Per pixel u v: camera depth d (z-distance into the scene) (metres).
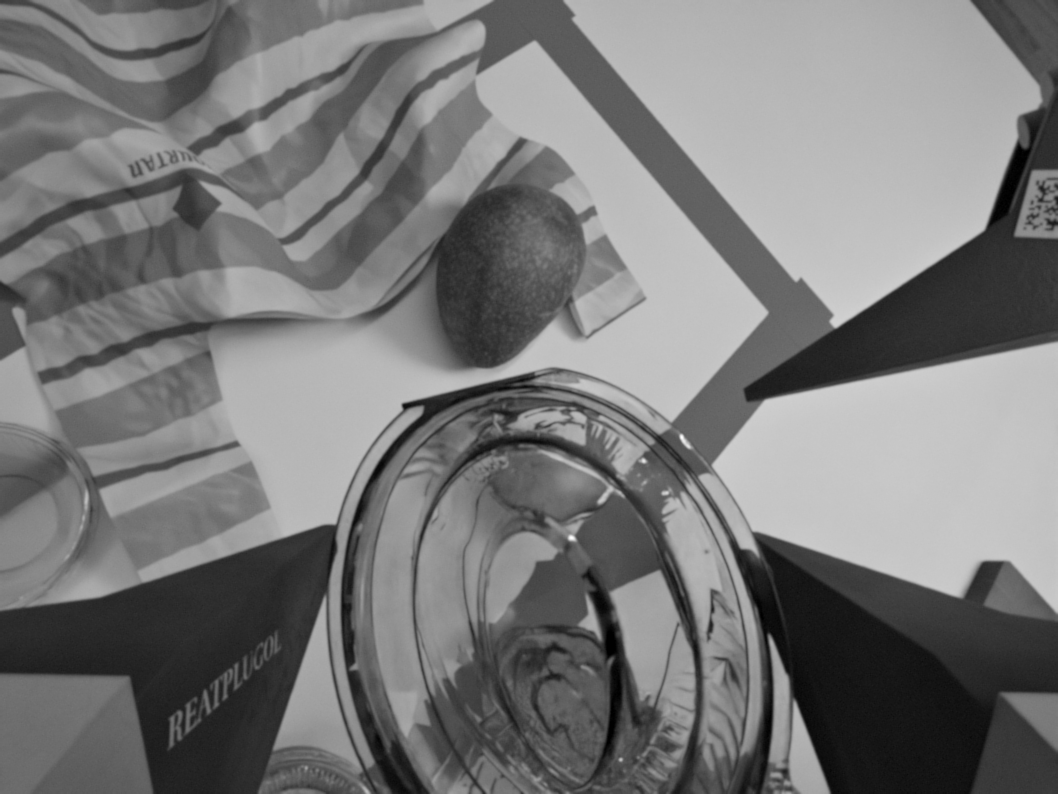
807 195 0.469
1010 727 0.054
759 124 0.470
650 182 0.426
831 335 0.101
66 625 0.068
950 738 0.061
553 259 0.299
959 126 0.546
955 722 0.060
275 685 0.089
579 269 0.317
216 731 0.072
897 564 0.419
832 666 0.084
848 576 0.090
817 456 0.418
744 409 0.408
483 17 0.413
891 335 0.095
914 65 0.545
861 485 0.424
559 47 0.427
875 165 0.500
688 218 0.429
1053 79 0.087
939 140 0.533
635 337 0.395
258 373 0.320
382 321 0.346
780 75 0.489
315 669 0.298
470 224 0.300
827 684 0.085
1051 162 0.083
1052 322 0.083
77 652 0.062
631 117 0.433
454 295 0.312
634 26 0.453
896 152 0.512
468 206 0.308
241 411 0.313
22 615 0.070
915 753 0.066
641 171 0.426
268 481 0.310
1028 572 0.454
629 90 0.438
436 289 0.325
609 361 0.385
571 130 0.415
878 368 0.097
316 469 0.318
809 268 0.454
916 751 0.066
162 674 0.061
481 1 0.416
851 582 0.087
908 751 0.068
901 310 0.095
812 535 0.403
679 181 0.434
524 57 0.416
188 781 0.066
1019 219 0.085
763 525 0.393
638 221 0.415
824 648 0.086
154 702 0.059
